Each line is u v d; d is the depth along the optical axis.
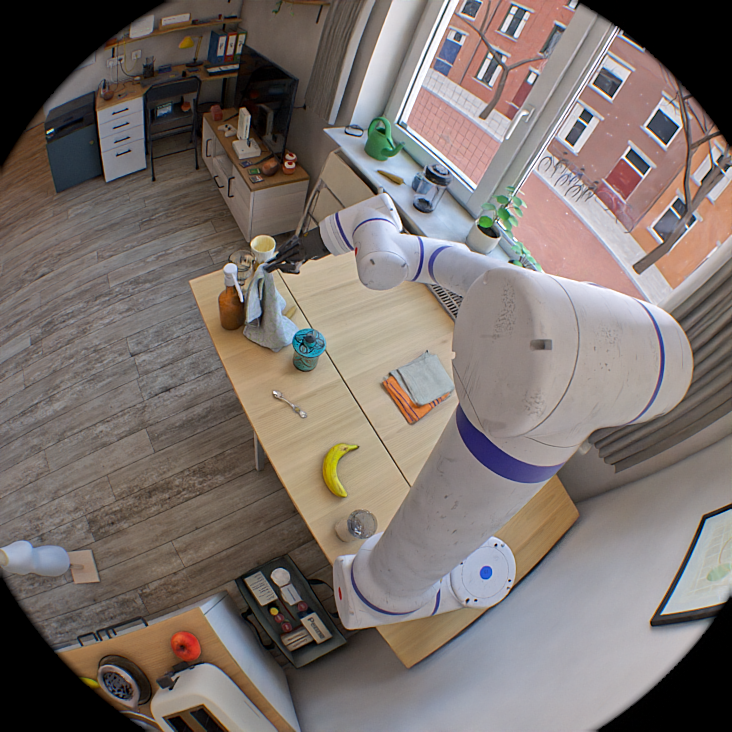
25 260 1.699
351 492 0.968
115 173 2.143
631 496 0.949
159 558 1.315
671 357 0.249
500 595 0.651
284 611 1.364
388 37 1.150
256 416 0.995
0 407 1.288
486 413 0.260
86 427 1.456
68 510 1.247
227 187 2.074
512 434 0.240
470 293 0.283
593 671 0.379
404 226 1.578
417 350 1.229
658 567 0.517
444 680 0.646
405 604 0.541
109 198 2.119
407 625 0.829
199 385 1.735
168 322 1.834
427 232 1.325
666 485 0.805
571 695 0.354
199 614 0.623
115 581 1.186
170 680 0.417
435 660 0.777
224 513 1.502
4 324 1.477
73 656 0.441
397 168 1.498
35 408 1.383
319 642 1.184
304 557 1.508
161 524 1.389
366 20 1.050
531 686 0.449
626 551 0.686
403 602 0.541
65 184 1.960
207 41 1.976
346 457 1.009
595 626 0.505
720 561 0.346
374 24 1.104
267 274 0.942
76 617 1.009
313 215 1.774
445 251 0.719
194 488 1.512
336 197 1.599
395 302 1.298
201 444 1.612
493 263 0.574
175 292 1.926
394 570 0.488
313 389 1.074
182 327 1.845
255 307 0.966
